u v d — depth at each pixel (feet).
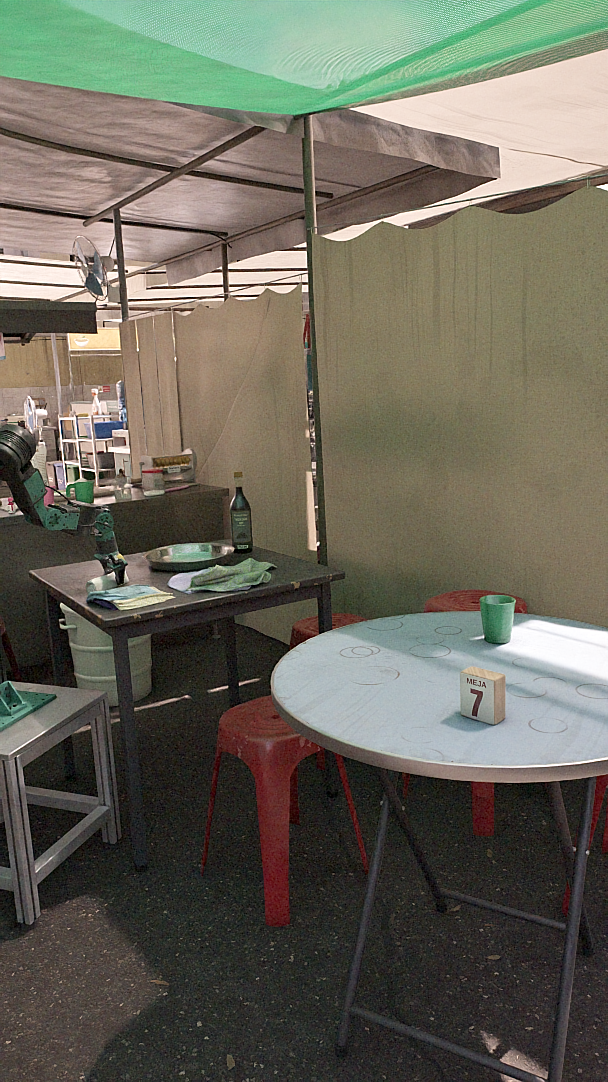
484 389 8.600
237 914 6.510
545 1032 5.195
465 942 6.061
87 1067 5.093
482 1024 5.284
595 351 7.467
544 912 6.357
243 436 13.054
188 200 16.069
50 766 9.291
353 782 8.580
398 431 9.948
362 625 6.039
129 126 11.924
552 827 7.546
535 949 5.951
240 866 7.164
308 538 12.105
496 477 8.669
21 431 6.302
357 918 6.391
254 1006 5.531
